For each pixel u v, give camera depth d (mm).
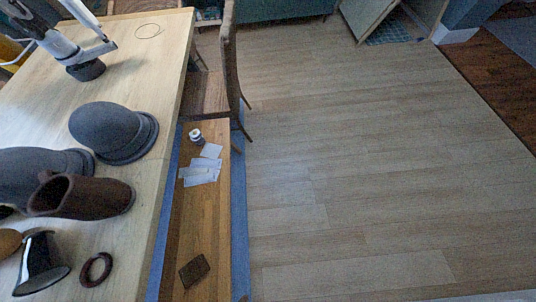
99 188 401
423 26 1957
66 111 685
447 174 1209
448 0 1530
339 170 1264
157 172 542
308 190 1210
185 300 613
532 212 1074
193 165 853
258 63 1860
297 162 1311
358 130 1411
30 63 847
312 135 1412
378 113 1477
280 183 1243
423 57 1765
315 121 1474
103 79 762
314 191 1204
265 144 1397
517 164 1215
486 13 1586
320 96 1599
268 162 1323
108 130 474
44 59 856
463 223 1066
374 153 1311
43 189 362
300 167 1291
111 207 425
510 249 994
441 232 1051
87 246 455
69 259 443
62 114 678
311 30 2086
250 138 1364
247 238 1089
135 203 501
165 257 678
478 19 1633
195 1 2071
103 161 552
